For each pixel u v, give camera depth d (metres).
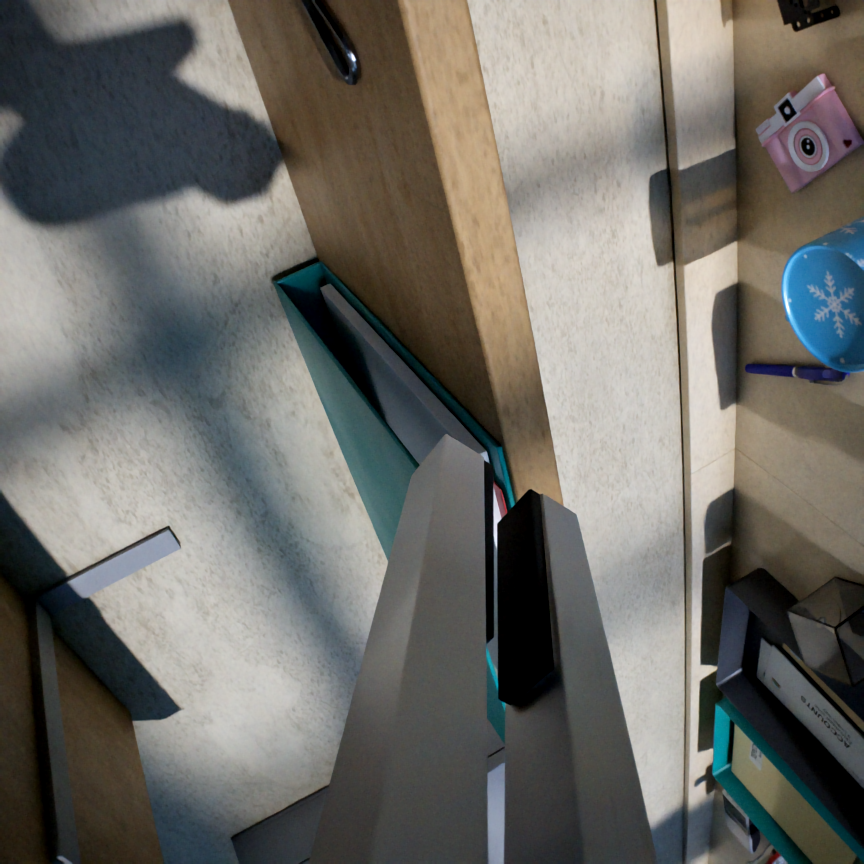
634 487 0.903
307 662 0.810
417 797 0.057
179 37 0.455
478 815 0.059
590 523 0.901
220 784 0.854
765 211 0.688
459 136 0.271
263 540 0.698
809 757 1.039
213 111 0.489
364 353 0.513
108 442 0.579
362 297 0.498
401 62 0.259
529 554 0.097
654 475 0.909
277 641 0.773
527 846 0.069
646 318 0.768
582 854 0.062
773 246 0.701
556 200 0.647
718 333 0.802
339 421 0.574
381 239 0.392
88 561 0.625
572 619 0.089
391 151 0.314
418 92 0.259
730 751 1.323
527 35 0.556
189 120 0.485
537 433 0.368
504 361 0.336
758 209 0.695
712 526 0.994
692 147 0.658
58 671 0.603
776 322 0.749
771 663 1.068
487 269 0.307
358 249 0.447
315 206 0.499
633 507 0.923
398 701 0.063
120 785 0.605
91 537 0.615
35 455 0.556
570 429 0.802
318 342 0.480
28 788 0.455
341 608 0.790
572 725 0.075
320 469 0.686
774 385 0.800
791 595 0.948
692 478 0.917
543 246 0.667
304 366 0.624
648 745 1.316
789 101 0.587
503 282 0.314
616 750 0.076
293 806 0.932
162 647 0.710
